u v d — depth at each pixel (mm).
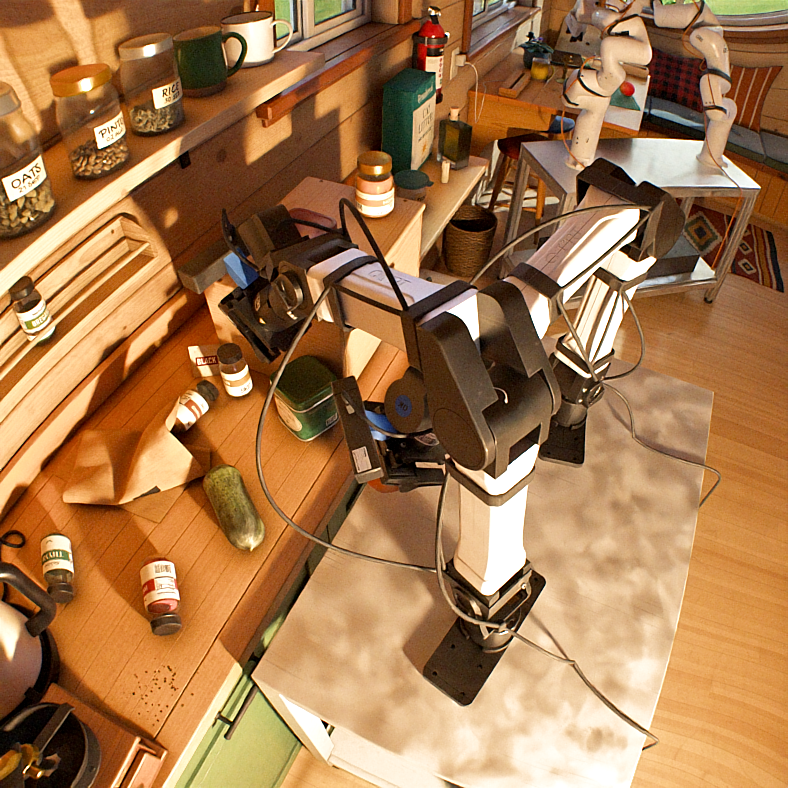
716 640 1561
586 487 847
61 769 488
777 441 2063
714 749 1344
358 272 506
